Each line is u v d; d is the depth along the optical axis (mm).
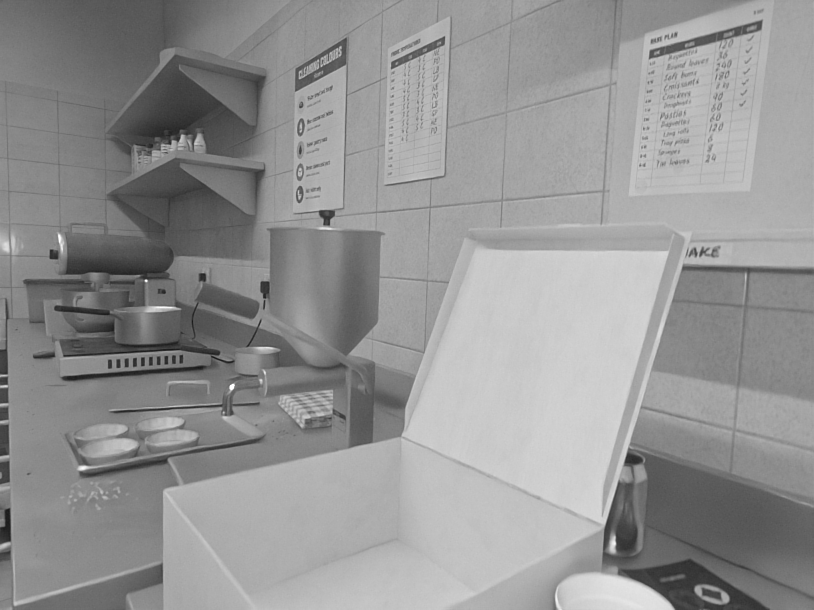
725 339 652
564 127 832
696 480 661
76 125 2649
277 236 783
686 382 691
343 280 770
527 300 594
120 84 2745
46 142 2584
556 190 847
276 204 1720
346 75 1347
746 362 634
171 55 1622
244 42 1912
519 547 508
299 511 568
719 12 632
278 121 1692
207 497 505
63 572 566
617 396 476
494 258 659
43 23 2535
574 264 568
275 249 790
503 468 529
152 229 2896
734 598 543
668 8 680
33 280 2433
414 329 1151
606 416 475
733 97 622
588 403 493
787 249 491
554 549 477
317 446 904
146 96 2032
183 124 2451
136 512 702
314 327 768
